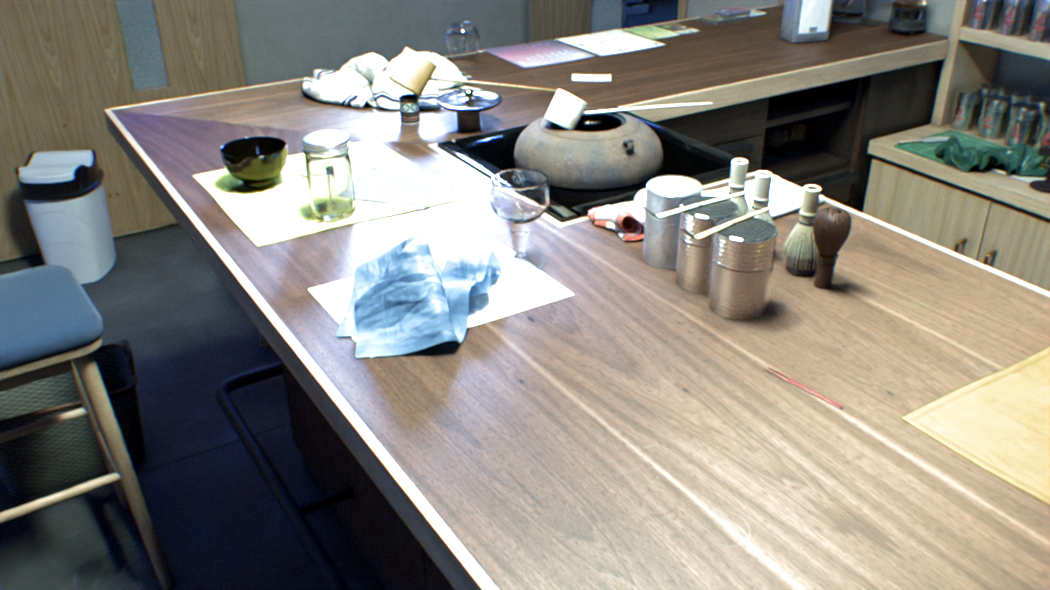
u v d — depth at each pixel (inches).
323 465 87.08
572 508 35.53
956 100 101.52
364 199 61.63
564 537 34.17
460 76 83.64
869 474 37.24
